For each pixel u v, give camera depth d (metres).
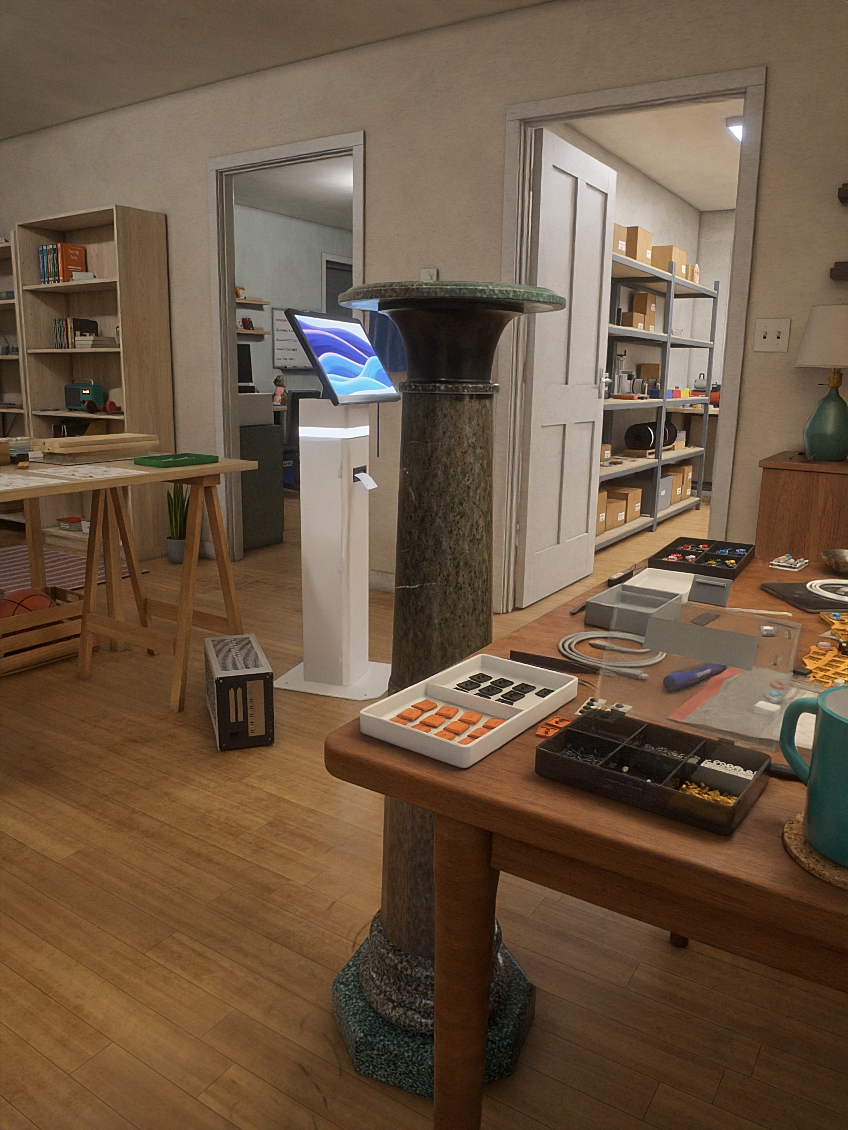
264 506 4.945
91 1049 1.270
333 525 2.669
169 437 4.594
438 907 0.702
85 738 2.368
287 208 7.221
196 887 1.693
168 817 1.959
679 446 6.375
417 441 1.088
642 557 4.870
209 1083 1.215
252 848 1.840
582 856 0.554
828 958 0.539
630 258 4.612
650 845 0.530
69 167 4.715
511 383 3.456
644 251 4.992
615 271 5.130
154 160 4.334
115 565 3.037
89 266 4.732
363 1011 1.274
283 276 7.647
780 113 2.723
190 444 4.577
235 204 7.030
